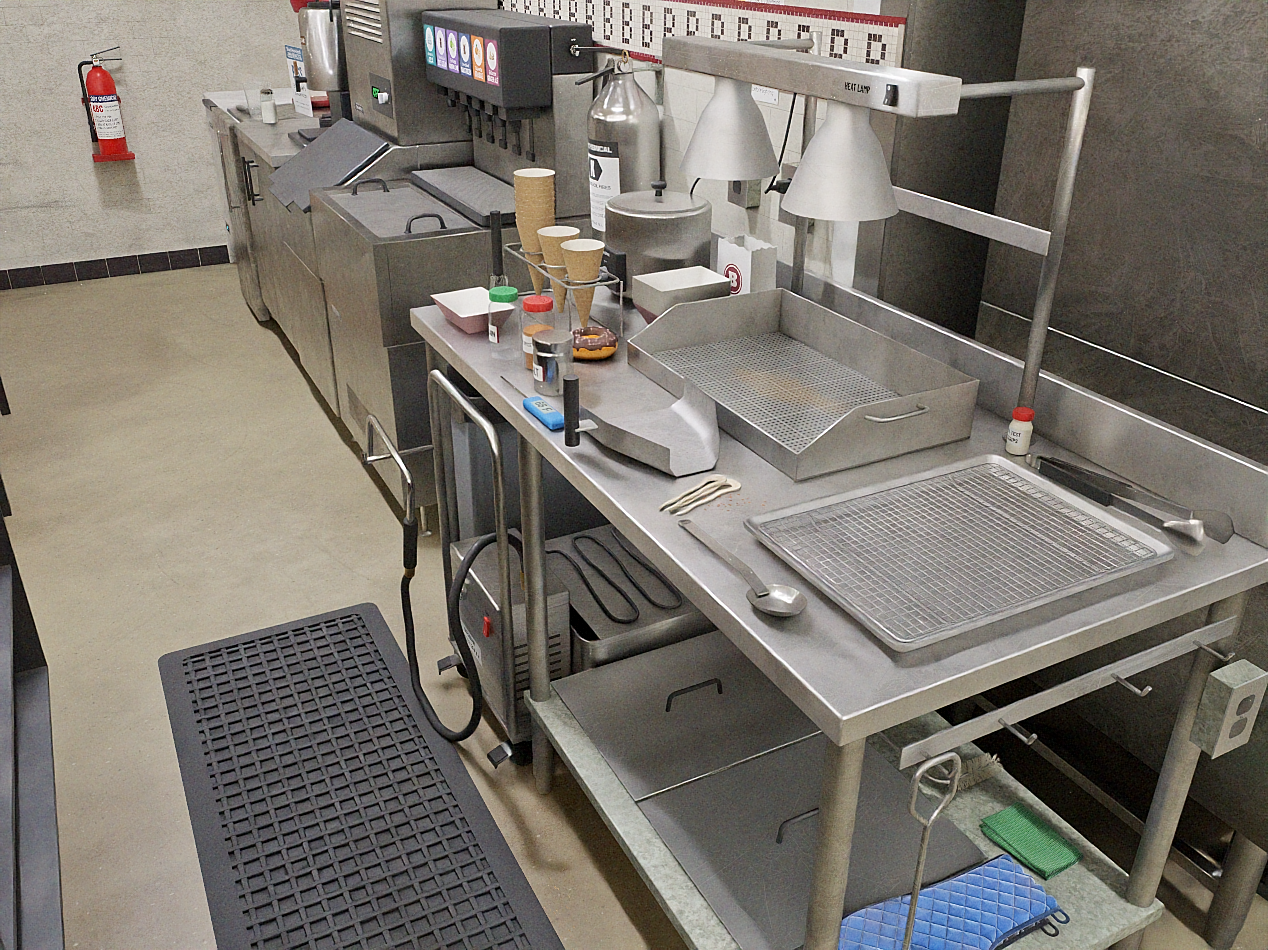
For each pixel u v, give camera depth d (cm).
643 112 256.4
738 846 179.3
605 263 231.0
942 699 117.7
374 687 257.0
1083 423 164.6
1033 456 162.1
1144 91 164.8
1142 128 166.4
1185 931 195.9
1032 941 164.0
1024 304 194.9
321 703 250.8
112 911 198.4
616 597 238.2
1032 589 132.5
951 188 205.6
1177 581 134.5
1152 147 165.6
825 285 215.1
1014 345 199.1
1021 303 195.5
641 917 198.1
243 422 394.5
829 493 155.0
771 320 212.0
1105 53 169.5
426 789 226.7
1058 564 134.5
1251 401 159.7
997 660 119.9
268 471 359.2
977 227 168.3
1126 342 177.1
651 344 201.1
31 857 199.7
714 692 215.5
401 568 305.4
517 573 228.7
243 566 305.8
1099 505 152.3
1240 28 149.7
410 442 302.7
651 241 223.2
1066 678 204.6
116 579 299.3
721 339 208.2
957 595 128.1
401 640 274.6
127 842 213.4
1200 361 165.8
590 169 266.4
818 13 205.3
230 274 562.0
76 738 240.6
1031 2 180.0
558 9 305.1
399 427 299.3
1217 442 166.1
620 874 207.1
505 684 220.7
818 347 203.2
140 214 551.1
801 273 214.7
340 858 208.8
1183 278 165.5
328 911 197.5
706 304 203.2
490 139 319.8
